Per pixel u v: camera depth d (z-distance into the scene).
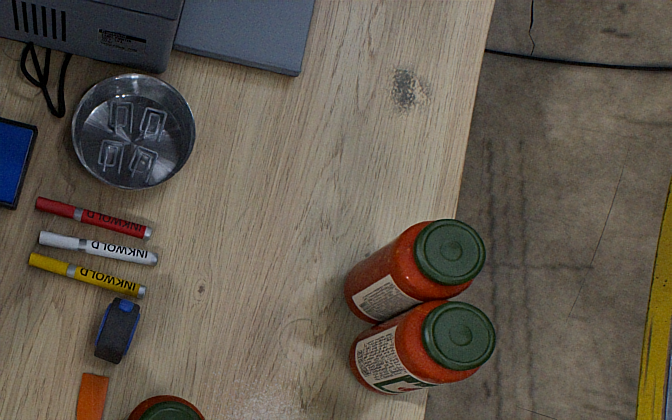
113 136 0.840
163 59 0.830
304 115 0.860
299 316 0.808
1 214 0.832
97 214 0.816
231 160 0.847
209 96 0.865
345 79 0.870
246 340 0.802
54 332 0.802
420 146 0.852
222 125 0.857
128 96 0.851
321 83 0.869
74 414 0.783
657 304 1.738
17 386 0.789
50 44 0.857
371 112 0.861
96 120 0.844
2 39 0.879
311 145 0.852
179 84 0.868
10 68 0.871
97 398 0.783
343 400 0.788
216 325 0.805
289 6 0.877
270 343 0.801
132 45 0.817
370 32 0.884
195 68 0.872
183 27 0.869
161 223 0.831
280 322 0.806
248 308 0.809
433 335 0.634
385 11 0.890
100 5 0.764
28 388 0.789
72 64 0.873
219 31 0.868
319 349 0.800
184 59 0.875
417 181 0.843
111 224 0.814
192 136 0.811
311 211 0.834
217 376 0.793
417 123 0.858
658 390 1.695
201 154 0.849
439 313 0.637
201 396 0.788
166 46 0.805
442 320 0.637
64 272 0.803
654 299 1.740
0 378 0.791
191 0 0.877
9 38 0.869
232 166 0.846
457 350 0.631
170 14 0.750
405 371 0.676
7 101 0.862
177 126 0.843
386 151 0.851
